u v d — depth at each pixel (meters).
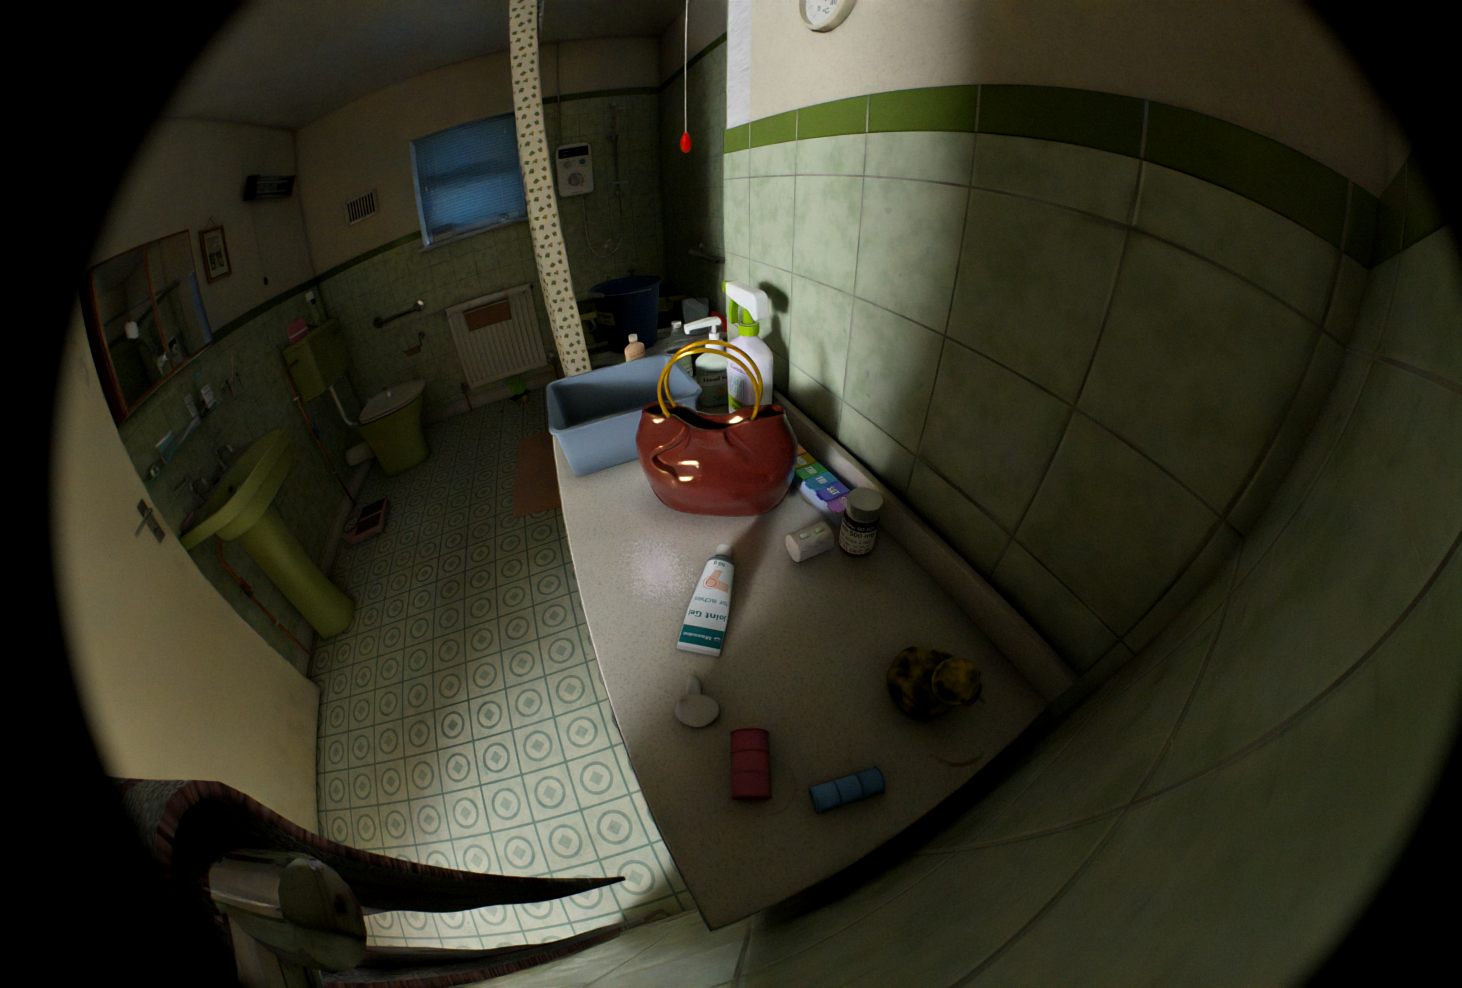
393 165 1.223
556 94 1.501
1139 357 0.215
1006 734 0.326
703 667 0.391
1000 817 0.183
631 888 0.674
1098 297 0.228
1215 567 0.189
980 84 0.214
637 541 0.518
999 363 0.334
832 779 0.307
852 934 0.128
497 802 0.781
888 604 0.453
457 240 1.861
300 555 0.901
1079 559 0.310
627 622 0.426
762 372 0.622
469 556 1.460
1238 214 0.105
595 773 0.907
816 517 0.559
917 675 0.346
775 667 0.394
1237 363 0.147
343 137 0.876
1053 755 0.224
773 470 0.508
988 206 0.276
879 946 0.099
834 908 0.199
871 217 0.401
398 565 1.377
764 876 0.240
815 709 0.360
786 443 0.494
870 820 0.276
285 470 0.784
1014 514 0.370
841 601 0.456
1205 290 0.151
